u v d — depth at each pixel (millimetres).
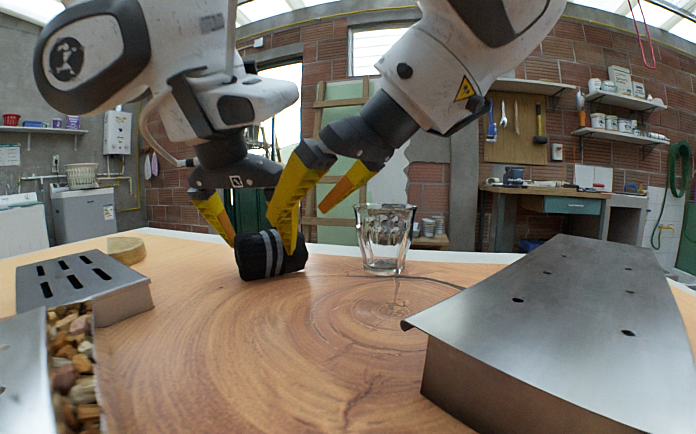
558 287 140
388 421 109
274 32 2020
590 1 1224
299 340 184
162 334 167
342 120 191
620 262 169
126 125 2347
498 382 87
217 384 127
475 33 128
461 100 177
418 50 163
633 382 50
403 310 233
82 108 123
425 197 1908
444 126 195
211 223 300
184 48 145
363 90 1806
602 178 1509
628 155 1416
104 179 2215
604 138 1455
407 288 283
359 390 133
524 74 1578
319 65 1966
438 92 170
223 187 245
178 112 168
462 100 177
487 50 149
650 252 184
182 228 2605
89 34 94
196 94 162
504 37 125
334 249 459
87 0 88
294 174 192
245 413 109
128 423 80
